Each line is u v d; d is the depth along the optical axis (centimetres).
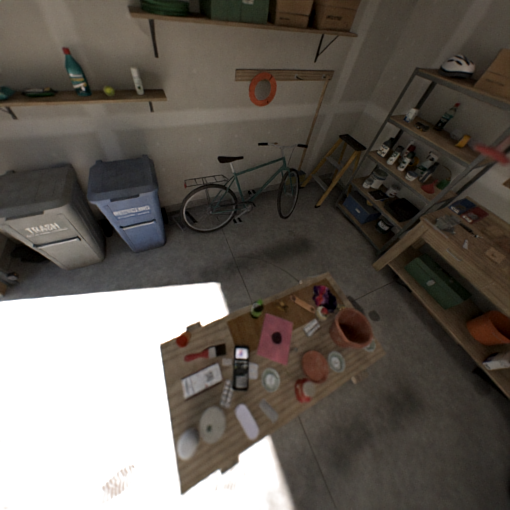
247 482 133.0
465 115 190.1
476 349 181.5
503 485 144.8
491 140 178.8
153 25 131.0
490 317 188.8
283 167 242.2
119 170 176.6
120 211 175.3
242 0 129.9
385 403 167.2
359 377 116.7
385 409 164.7
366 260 257.1
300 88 220.1
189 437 80.0
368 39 211.0
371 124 273.1
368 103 270.6
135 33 142.7
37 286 195.1
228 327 124.0
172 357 111.5
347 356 121.2
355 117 282.3
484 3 166.1
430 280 207.5
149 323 185.4
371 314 213.4
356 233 284.8
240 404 102.3
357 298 223.1
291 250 254.2
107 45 141.6
